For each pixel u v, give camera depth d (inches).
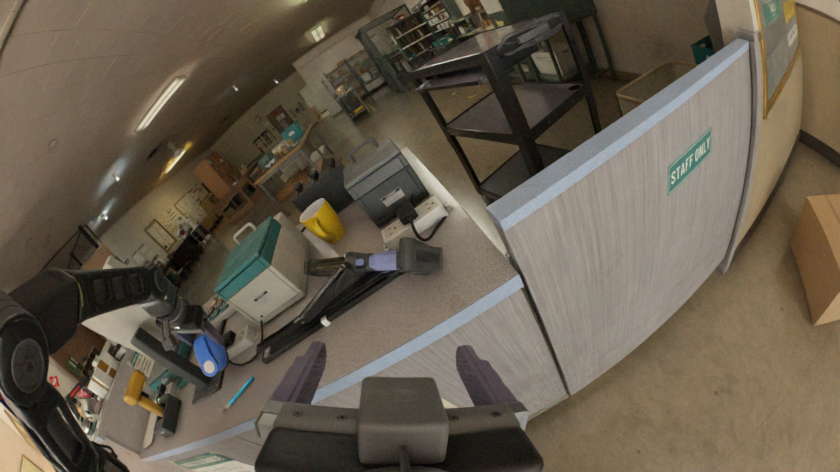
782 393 13.70
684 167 15.86
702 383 25.30
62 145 52.37
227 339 24.76
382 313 19.41
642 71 76.72
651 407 28.48
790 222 24.39
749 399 18.05
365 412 3.55
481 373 7.17
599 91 91.75
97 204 137.20
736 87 13.11
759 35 9.37
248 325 26.31
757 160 19.48
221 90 223.95
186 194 387.51
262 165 175.64
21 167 29.50
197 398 23.68
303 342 21.61
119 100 77.21
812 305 14.57
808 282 16.49
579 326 22.25
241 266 22.77
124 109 88.19
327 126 410.37
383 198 25.74
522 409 5.36
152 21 54.25
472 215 80.72
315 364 7.37
